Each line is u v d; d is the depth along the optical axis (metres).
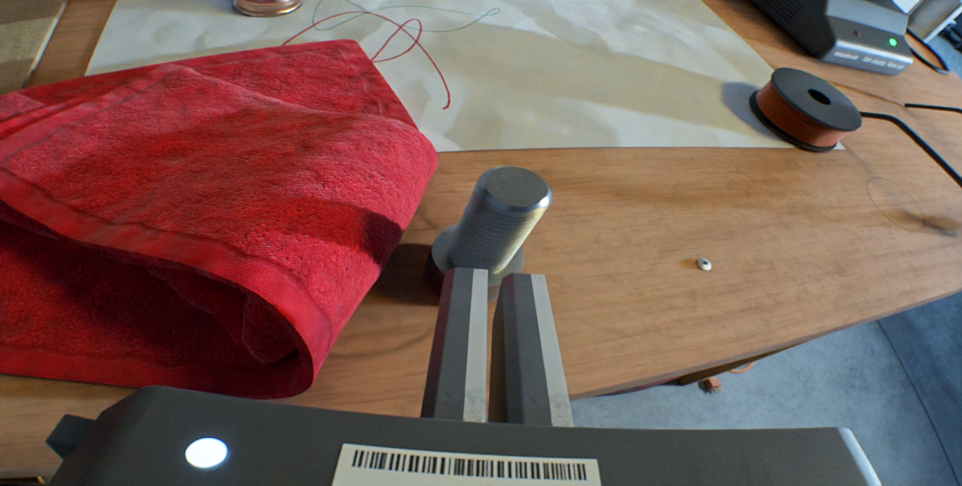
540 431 0.060
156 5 0.244
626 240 0.222
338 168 0.164
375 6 0.282
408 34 0.272
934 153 0.280
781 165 0.285
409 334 0.175
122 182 0.153
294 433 0.055
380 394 0.161
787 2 0.390
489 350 0.179
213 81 0.204
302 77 0.228
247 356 0.153
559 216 0.221
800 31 0.388
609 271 0.210
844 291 0.239
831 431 0.064
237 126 0.185
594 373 0.183
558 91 0.270
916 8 0.665
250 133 0.179
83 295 0.149
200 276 0.151
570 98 0.269
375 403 0.159
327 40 0.248
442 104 0.243
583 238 0.217
